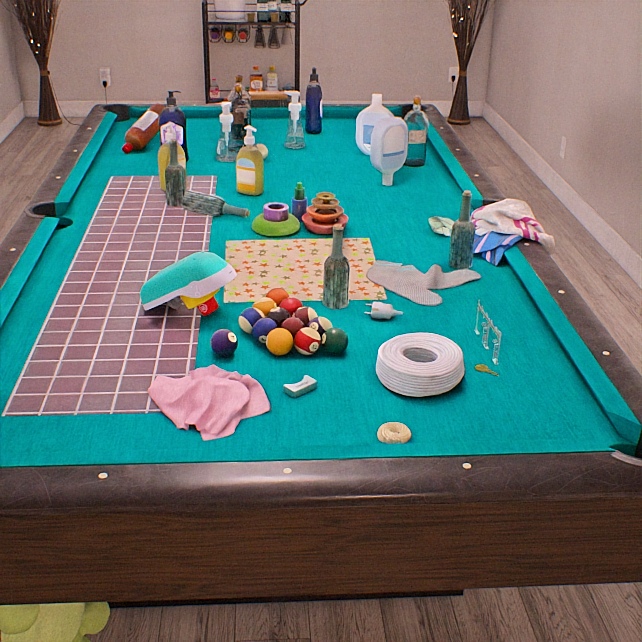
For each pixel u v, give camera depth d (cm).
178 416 161.2
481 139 615.7
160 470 142.0
